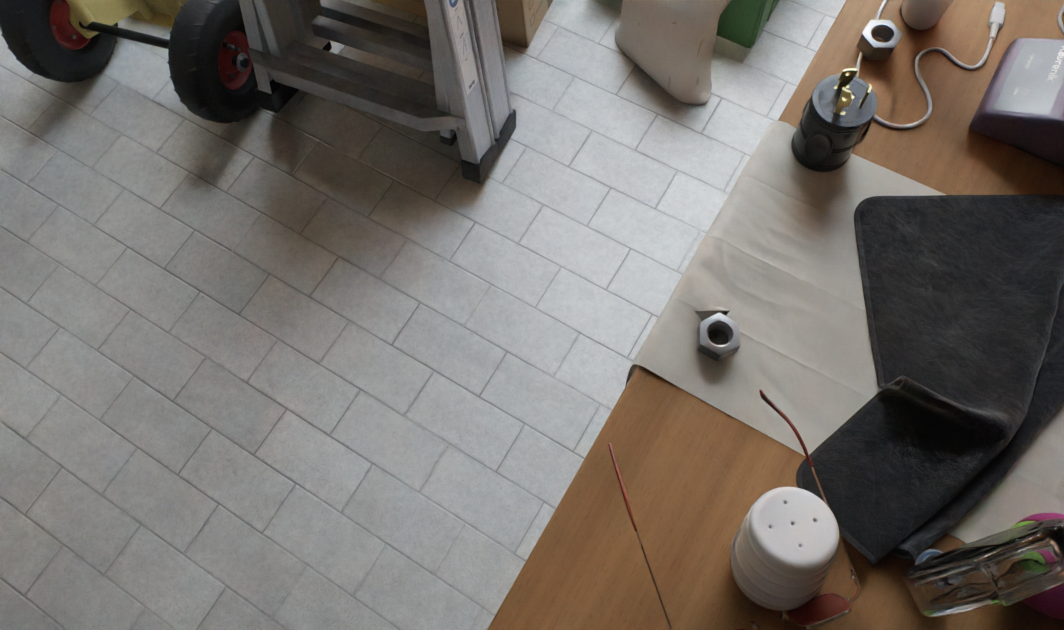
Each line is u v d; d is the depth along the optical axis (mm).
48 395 1422
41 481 1363
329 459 1344
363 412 1371
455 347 1404
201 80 1425
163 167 1589
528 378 1374
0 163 1620
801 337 581
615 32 1625
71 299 1491
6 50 1732
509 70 1622
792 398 564
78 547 1317
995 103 613
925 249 597
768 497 469
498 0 1535
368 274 1470
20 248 1541
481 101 1392
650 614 518
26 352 1457
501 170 1534
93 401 1412
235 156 1588
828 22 1613
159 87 1666
